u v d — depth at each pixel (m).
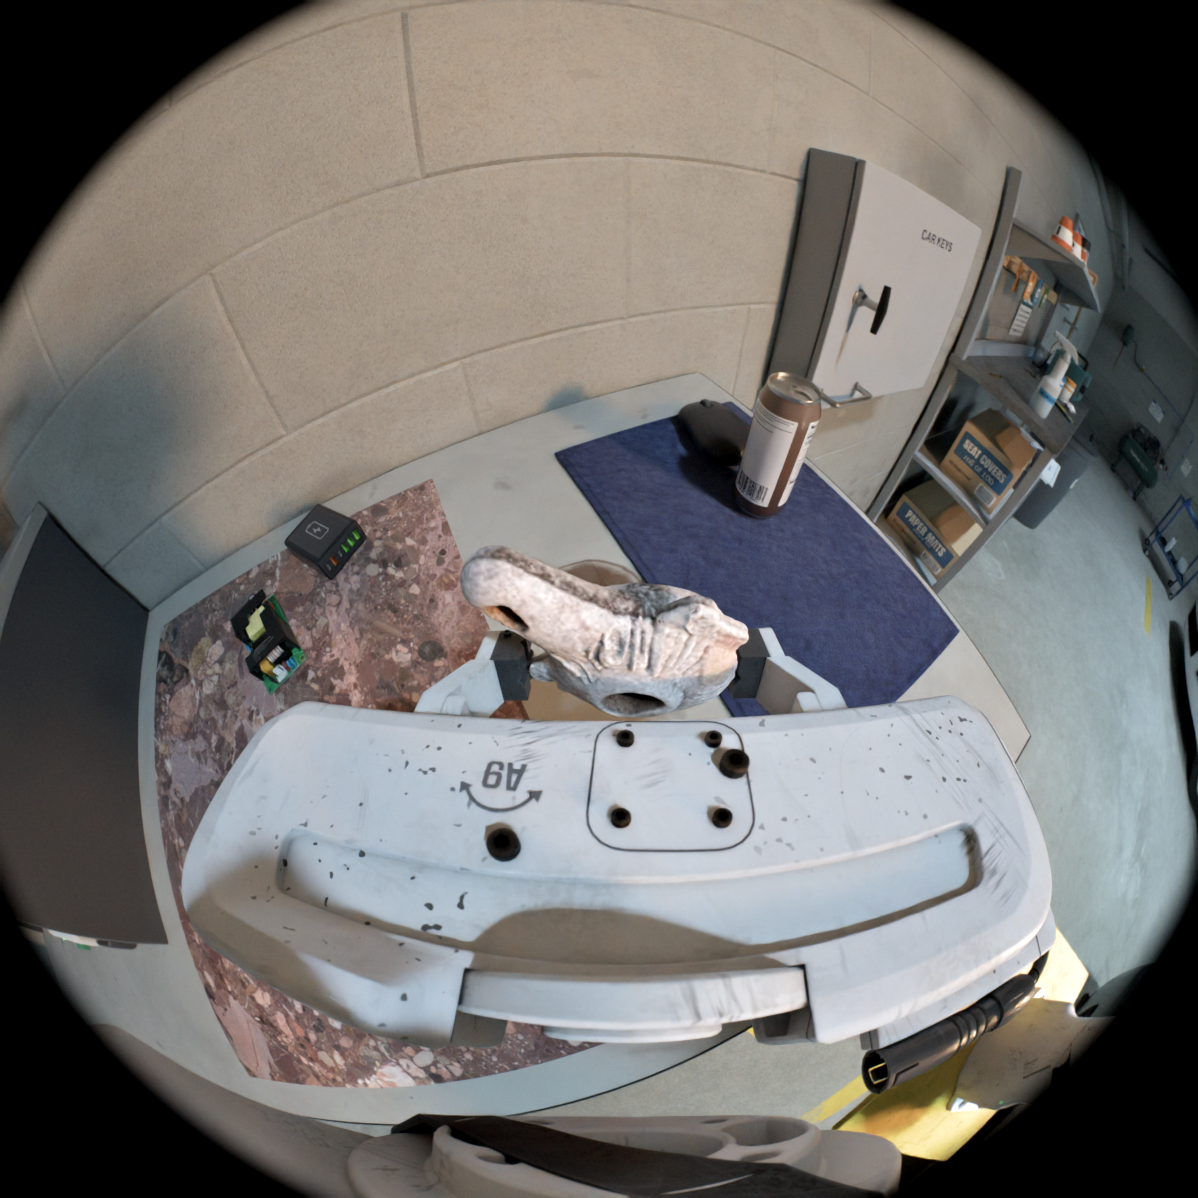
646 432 0.449
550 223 0.302
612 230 0.331
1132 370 1.396
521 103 0.180
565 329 0.414
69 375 0.114
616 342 0.455
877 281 0.398
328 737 0.086
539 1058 0.156
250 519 0.382
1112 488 2.028
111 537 0.257
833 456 0.937
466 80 0.141
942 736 0.076
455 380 0.403
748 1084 0.563
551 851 0.066
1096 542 1.582
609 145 0.243
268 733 0.083
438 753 0.084
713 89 0.194
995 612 1.333
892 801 0.065
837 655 0.302
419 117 0.159
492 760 0.083
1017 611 1.328
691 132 0.244
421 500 0.405
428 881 0.061
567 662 0.114
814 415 0.272
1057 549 1.532
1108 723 0.945
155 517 0.291
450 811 0.072
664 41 0.134
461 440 0.469
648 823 0.070
